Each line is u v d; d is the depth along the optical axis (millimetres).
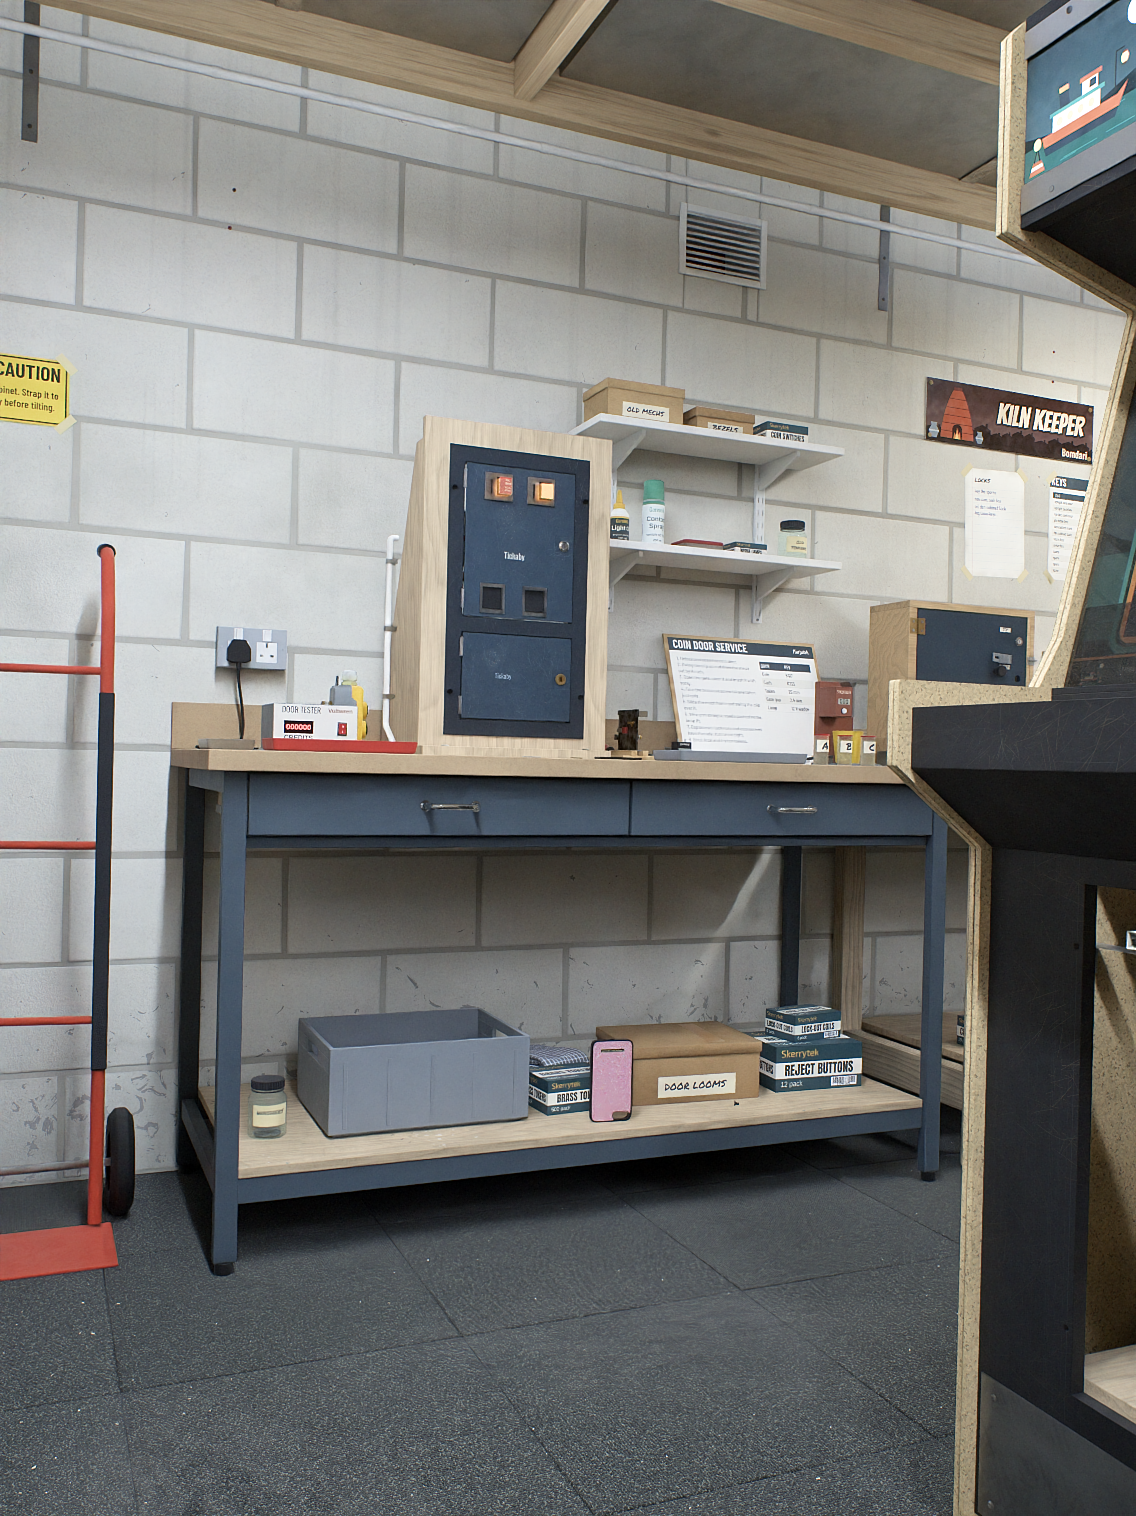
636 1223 2449
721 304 3182
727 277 3178
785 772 2548
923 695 1395
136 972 2655
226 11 2654
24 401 2552
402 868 2878
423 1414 1716
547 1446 1644
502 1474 1577
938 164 3330
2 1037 2555
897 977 3426
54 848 2325
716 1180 2715
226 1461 1591
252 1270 2181
